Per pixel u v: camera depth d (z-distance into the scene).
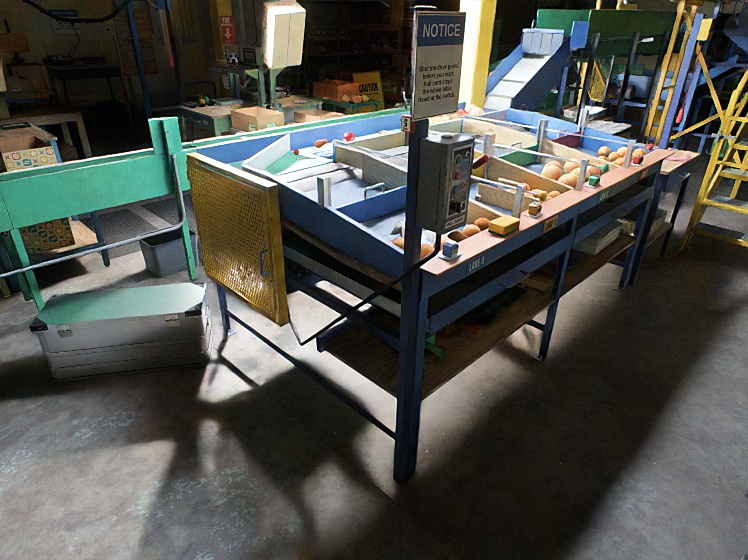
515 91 3.901
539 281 2.741
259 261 2.121
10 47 7.360
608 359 2.780
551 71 3.903
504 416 2.377
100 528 1.839
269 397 2.472
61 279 3.515
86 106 8.049
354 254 1.844
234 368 2.669
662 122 5.796
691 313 3.221
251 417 2.350
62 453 2.146
